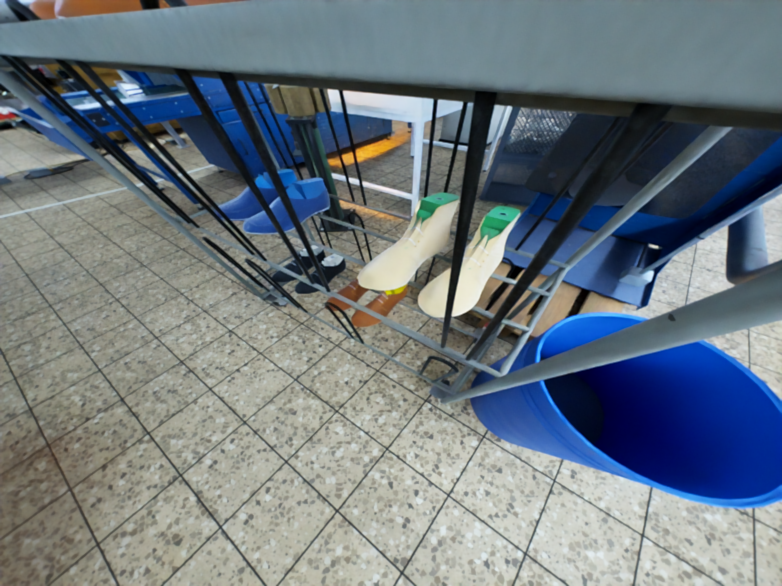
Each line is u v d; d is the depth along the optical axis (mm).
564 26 67
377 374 1028
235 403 962
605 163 94
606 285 1117
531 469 800
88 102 1346
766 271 648
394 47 91
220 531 718
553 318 1041
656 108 76
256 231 602
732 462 420
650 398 626
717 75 61
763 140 840
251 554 686
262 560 677
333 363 1066
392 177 2327
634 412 662
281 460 832
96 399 984
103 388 1014
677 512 723
